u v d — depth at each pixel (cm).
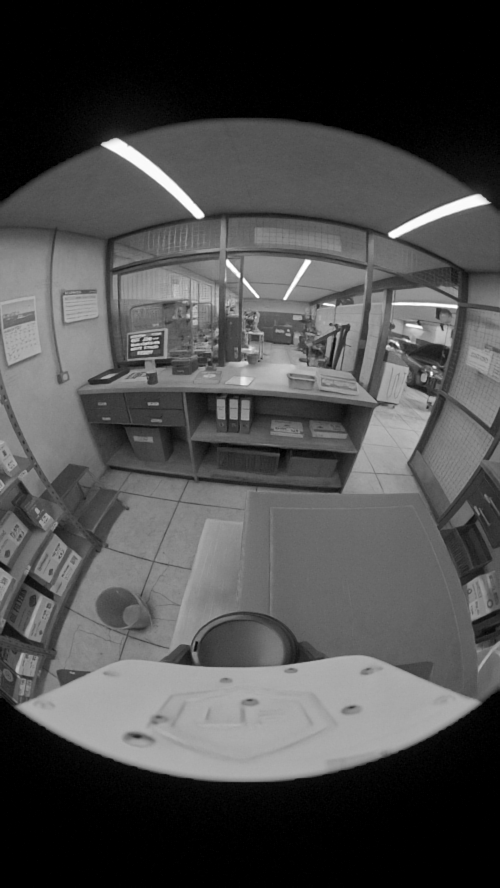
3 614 35.3
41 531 83.7
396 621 17.2
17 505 74.4
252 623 10.4
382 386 347.9
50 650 50.2
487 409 112.4
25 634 42.9
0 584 43.6
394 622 17.2
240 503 179.8
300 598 22.2
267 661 8.0
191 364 160.8
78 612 85.6
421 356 515.4
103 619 71.7
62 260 78.2
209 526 59.1
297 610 20.8
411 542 27.5
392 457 237.3
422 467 191.7
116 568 120.9
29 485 108.7
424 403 427.4
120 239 114.5
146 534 148.5
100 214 57.5
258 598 22.6
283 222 110.2
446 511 138.3
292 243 113.8
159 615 97.9
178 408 151.7
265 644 9.1
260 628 10.1
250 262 264.7
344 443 169.0
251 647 9.0
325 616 19.8
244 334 373.8
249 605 21.8
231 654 8.5
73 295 107.5
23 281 58.4
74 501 158.2
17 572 58.5
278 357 689.8
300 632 18.3
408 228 60.1
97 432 182.6
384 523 31.4
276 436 174.4
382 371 337.1
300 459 182.3
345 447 164.2
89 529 121.7
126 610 96.1
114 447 212.9
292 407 200.6
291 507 35.4
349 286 358.9
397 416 342.3
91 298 128.2
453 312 253.5
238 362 202.1
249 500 36.6
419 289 213.0
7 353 72.6
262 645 9.0
